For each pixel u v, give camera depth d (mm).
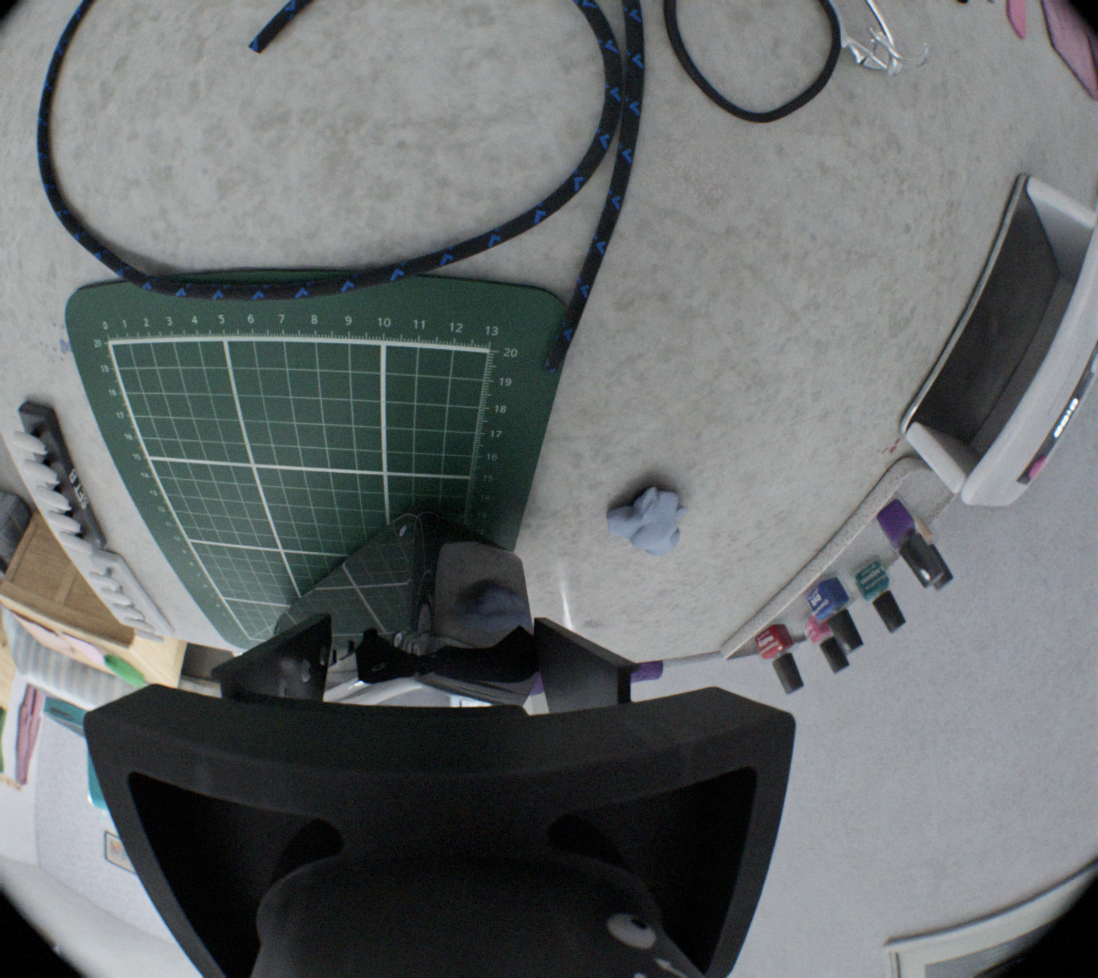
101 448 115
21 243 53
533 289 112
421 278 104
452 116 81
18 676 1238
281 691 72
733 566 240
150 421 111
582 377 137
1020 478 147
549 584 215
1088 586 150
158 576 171
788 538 232
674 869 52
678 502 178
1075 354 87
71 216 59
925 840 217
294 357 111
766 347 139
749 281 121
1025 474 146
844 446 185
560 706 110
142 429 112
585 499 176
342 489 147
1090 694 104
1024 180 80
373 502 154
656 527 169
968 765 220
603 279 116
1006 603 249
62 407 98
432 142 84
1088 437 170
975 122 73
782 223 109
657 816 54
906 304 133
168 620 201
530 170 93
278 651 77
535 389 133
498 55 72
